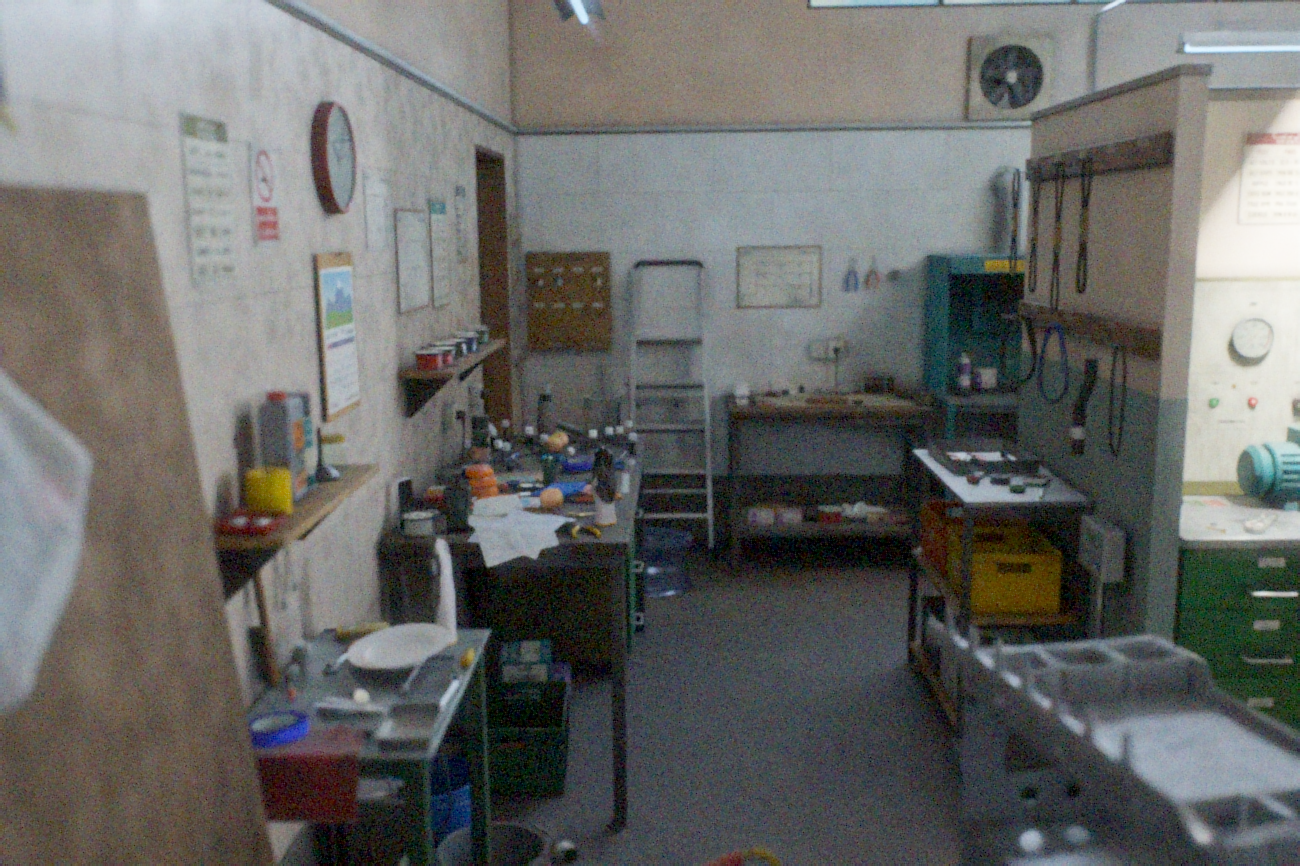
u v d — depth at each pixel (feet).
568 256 20.927
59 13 5.570
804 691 15.043
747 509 21.283
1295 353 12.518
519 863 10.718
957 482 13.599
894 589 19.201
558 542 11.202
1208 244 12.881
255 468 8.088
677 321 21.122
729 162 20.630
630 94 20.518
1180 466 10.981
